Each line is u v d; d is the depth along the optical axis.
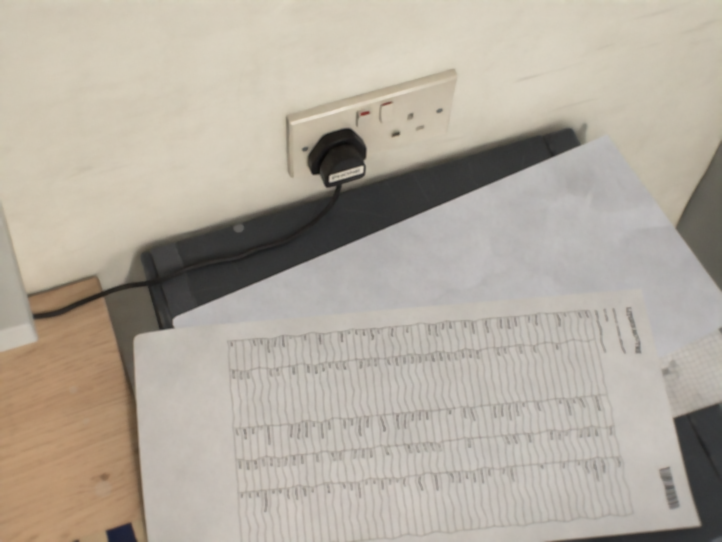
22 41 0.784
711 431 0.998
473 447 0.982
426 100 1.006
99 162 0.933
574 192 1.099
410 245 1.067
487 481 0.970
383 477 0.967
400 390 1.002
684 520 0.956
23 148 0.884
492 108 1.076
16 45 0.785
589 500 0.966
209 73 0.884
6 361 1.035
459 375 1.010
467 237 1.073
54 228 0.992
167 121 0.918
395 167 1.107
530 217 1.085
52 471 0.992
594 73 1.086
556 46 1.023
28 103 0.841
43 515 0.975
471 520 0.954
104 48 0.819
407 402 0.997
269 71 0.909
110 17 0.794
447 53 0.973
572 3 0.974
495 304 1.042
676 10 1.041
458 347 1.022
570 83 1.087
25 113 0.849
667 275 1.062
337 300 1.039
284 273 1.050
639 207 1.094
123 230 1.034
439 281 1.051
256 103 0.939
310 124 0.975
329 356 1.014
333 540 0.941
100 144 0.913
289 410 0.991
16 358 1.037
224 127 0.952
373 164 1.088
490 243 1.071
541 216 1.086
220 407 0.989
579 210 1.090
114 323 1.180
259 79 0.913
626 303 1.047
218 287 1.042
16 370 1.032
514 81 1.049
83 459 0.998
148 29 0.818
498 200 1.092
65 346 1.043
